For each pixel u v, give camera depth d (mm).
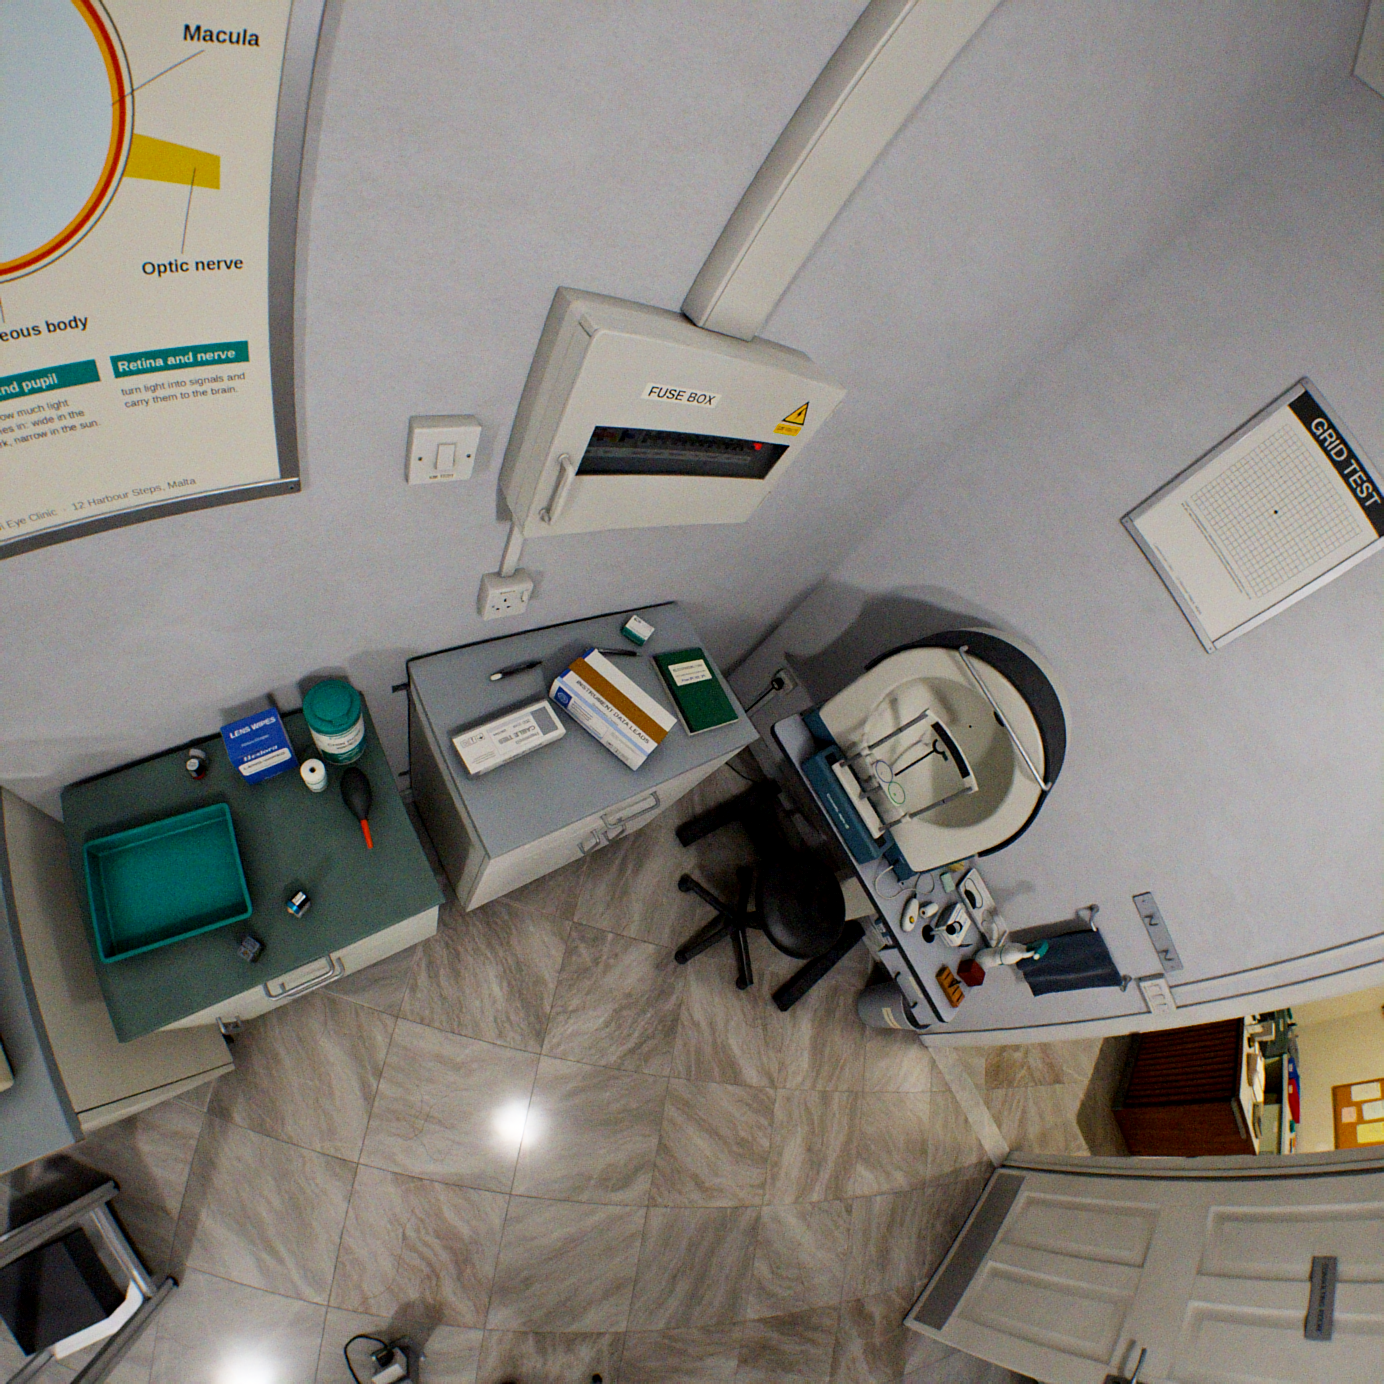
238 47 113
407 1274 922
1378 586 653
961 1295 1395
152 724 610
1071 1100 2459
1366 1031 2622
